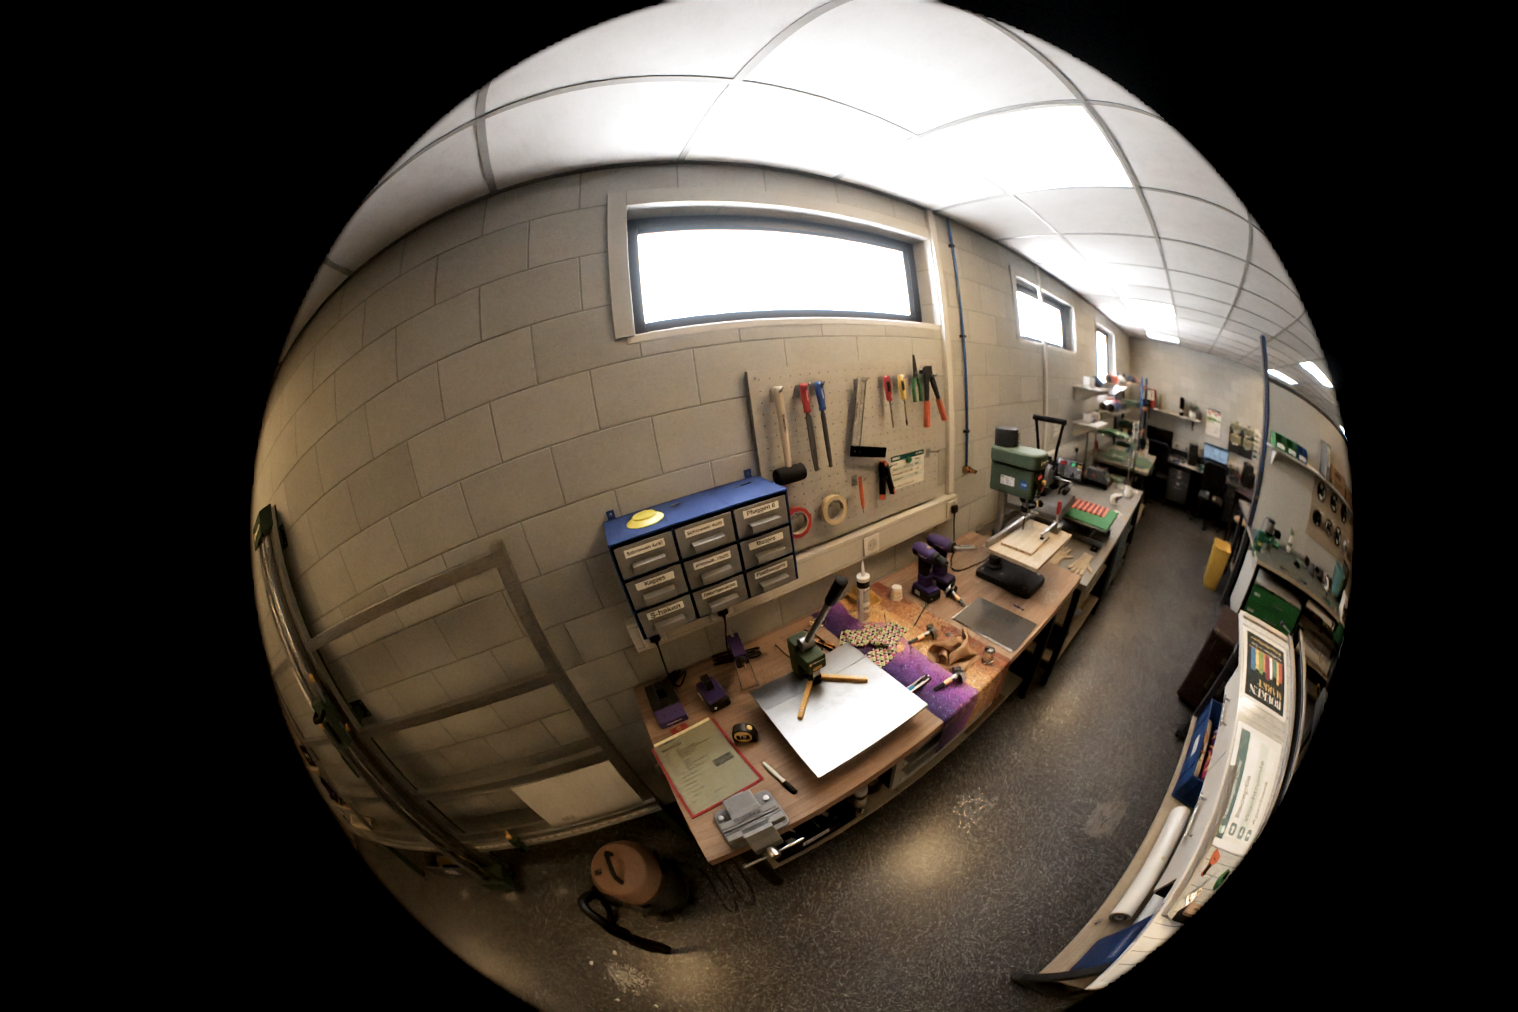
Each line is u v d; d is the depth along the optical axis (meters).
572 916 0.722
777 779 0.858
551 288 0.684
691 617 1.024
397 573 0.618
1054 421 1.745
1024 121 0.348
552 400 0.809
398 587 0.625
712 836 0.690
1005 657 1.143
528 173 0.417
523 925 0.518
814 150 0.718
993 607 1.398
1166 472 4.100
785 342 1.124
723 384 1.068
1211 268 0.539
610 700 1.170
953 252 1.339
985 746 1.630
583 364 0.824
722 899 1.000
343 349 0.272
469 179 0.268
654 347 0.917
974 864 1.020
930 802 1.401
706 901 0.982
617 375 0.889
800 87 0.374
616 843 0.941
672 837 1.306
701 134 0.546
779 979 0.594
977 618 1.356
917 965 0.590
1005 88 0.229
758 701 1.037
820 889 1.050
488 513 0.787
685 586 0.985
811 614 1.546
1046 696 1.816
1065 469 1.857
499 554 0.741
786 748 0.957
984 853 1.058
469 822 0.835
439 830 0.572
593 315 0.786
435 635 0.734
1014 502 1.925
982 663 1.143
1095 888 0.606
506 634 0.895
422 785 0.672
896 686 1.031
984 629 1.291
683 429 1.050
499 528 0.818
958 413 1.696
